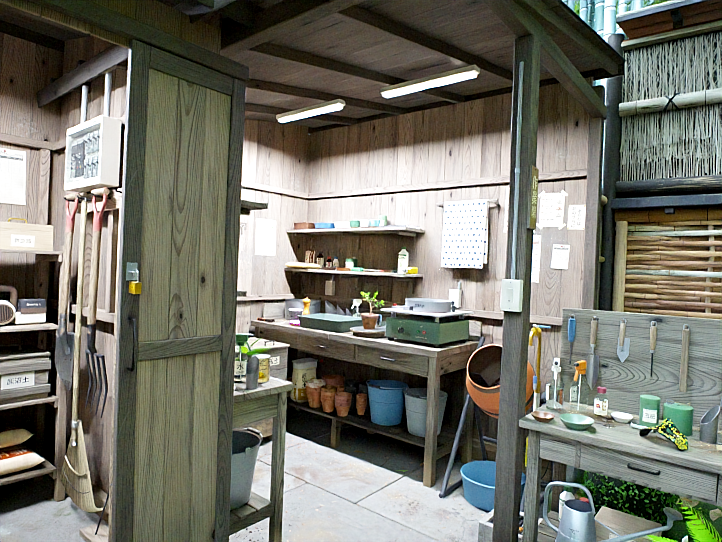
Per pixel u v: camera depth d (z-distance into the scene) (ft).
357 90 10.245
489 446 10.360
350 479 9.436
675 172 9.232
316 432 12.046
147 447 5.166
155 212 5.142
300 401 12.051
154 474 5.238
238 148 5.905
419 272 11.707
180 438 5.469
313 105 10.577
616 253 9.603
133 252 4.947
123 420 4.925
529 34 6.000
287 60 7.214
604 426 5.875
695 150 8.967
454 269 11.104
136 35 4.846
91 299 6.815
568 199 9.518
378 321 12.237
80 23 4.544
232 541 7.126
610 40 9.841
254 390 6.424
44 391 7.833
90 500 6.940
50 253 7.783
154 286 5.165
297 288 14.019
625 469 5.306
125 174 4.860
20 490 8.302
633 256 9.503
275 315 13.176
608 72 9.530
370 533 7.519
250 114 12.006
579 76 7.648
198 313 5.594
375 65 8.450
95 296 6.844
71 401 8.398
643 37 9.421
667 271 9.153
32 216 8.755
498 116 10.486
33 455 7.810
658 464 5.103
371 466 10.104
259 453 10.542
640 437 5.505
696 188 8.785
